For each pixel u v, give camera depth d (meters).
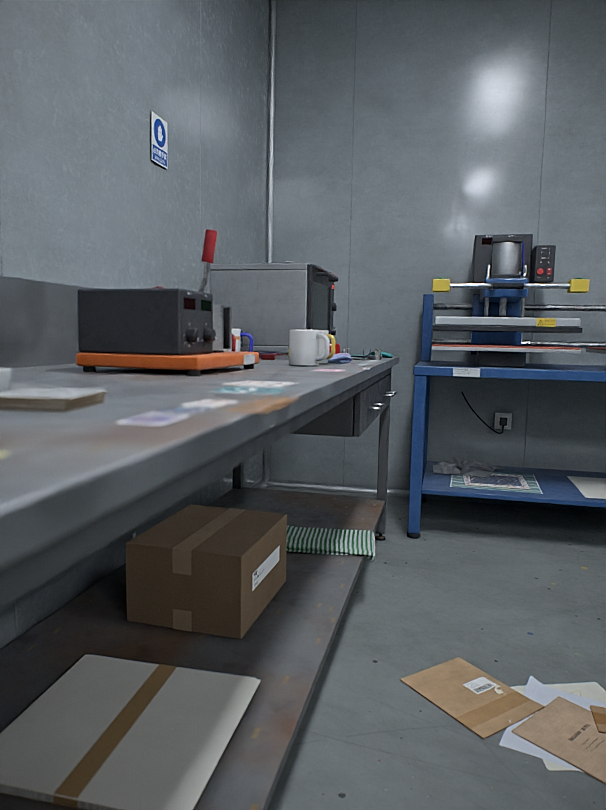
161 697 1.169
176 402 0.758
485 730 1.391
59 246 1.647
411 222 3.283
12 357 1.362
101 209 1.834
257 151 3.230
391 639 1.812
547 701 1.510
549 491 2.711
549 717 1.439
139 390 0.902
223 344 1.492
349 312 3.416
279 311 2.176
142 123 2.045
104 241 1.858
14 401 0.658
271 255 3.480
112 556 1.991
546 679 1.611
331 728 1.395
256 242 3.288
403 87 3.215
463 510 3.179
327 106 3.317
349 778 1.237
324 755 1.304
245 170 3.062
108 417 0.616
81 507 0.363
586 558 2.510
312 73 3.315
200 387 0.970
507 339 3.052
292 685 1.247
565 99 3.042
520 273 2.775
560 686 1.578
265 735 1.089
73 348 1.583
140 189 2.055
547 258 2.732
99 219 1.826
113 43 1.849
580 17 2.985
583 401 3.183
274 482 3.628
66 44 1.629
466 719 1.430
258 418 0.698
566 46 3.014
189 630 1.465
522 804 1.173
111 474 0.394
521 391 3.249
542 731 1.387
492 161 3.154
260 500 2.628
